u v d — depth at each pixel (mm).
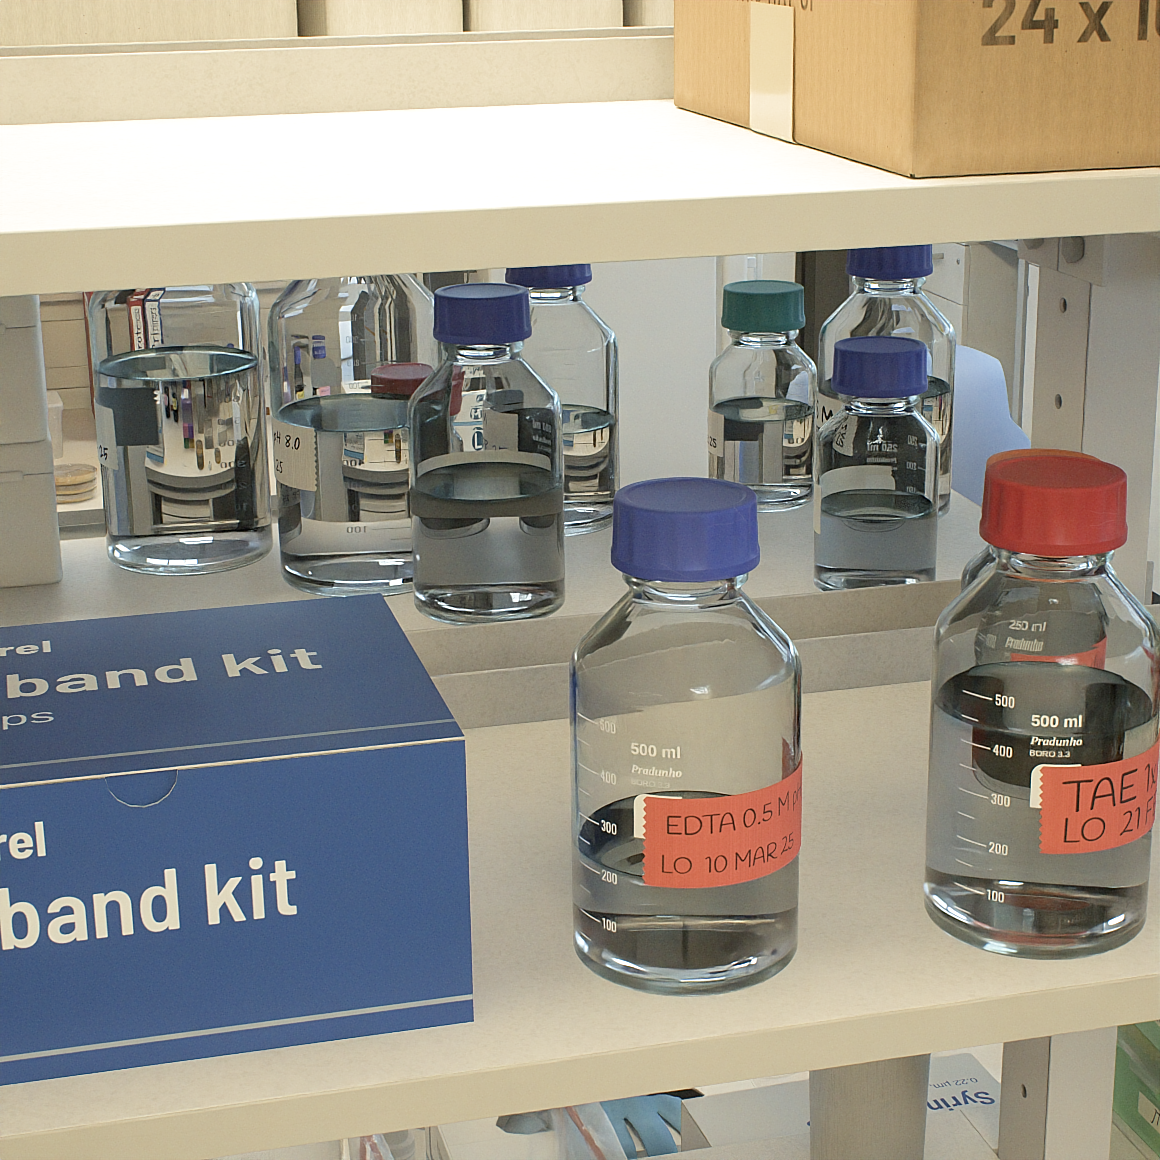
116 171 791
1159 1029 1292
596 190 723
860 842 951
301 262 678
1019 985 826
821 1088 1271
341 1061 780
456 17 1127
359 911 783
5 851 745
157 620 900
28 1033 765
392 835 778
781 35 838
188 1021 779
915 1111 1268
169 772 753
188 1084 767
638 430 4303
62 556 1378
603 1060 784
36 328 1277
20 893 750
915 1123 1271
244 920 773
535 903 899
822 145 812
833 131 799
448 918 792
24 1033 765
